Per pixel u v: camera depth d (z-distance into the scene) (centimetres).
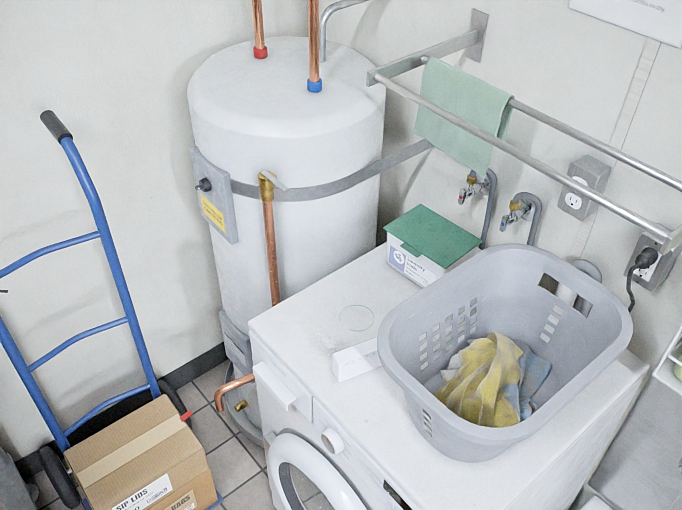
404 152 145.1
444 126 120.2
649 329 126.0
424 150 150.1
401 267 138.4
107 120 146.8
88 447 165.4
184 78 154.2
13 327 160.6
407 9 139.2
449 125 119.4
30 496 170.2
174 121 159.0
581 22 108.7
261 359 132.7
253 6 135.3
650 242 111.2
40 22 125.8
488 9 122.5
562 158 124.3
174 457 163.8
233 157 130.3
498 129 115.2
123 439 167.3
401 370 96.6
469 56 130.8
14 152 136.5
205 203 147.7
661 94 103.4
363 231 153.0
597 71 110.4
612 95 110.2
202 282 197.8
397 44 146.5
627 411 140.6
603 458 153.5
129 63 142.8
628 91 107.6
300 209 136.9
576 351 115.4
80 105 140.5
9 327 159.8
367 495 119.9
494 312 123.5
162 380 198.6
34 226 149.1
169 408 174.6
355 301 134.3
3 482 171.3
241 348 176.1
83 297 170.1
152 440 167.1
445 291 111.2
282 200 134.7
